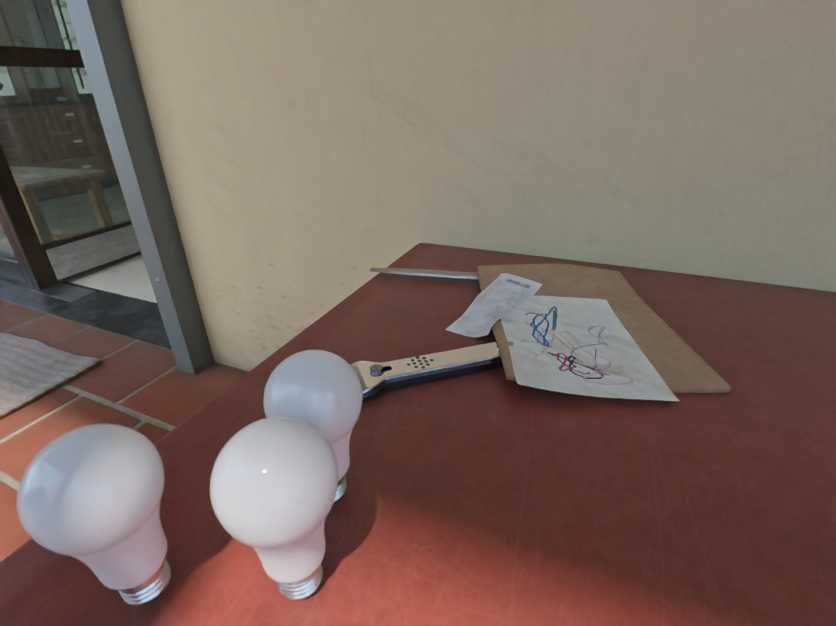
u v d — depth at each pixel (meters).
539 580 0.248
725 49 0.537
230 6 0.789
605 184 0.662
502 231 0.762
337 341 0.499
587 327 0.504
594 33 0.586
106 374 1.254
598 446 0.341
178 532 0.280
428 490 0.307
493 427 0.364
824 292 0.587
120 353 1.358
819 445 0.333
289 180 0.903
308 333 0.517
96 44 0.864
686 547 0.262
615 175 0.651
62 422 1.064
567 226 0.713
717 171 0.596
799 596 0.233
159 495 0.210
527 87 0.649
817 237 0.579
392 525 0.283
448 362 0.428
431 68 0.694
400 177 0.798
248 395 0.411
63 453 0.185
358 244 0.901
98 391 1.179
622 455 0.332
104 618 0.232
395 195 0.818
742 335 0.489
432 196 0.788
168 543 0.273
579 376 0.415
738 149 0.575
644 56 0.574
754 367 0.432
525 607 0.234
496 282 0.603
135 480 0.194
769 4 0.502
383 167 0.803
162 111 0.966
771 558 0.253
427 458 0.335
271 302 1.086
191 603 0.239
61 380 1.211
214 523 0.286
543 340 0.470
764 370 0.426
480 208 0.761
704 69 0.554
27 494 0.178
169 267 1.106
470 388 0.413
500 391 0.408
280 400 0.237
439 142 0.740
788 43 0.509
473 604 0.237
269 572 0.218
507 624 0.227
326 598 0.241
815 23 0.492
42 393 1.158
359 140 0.799
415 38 0.684
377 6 0.686
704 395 0.394
